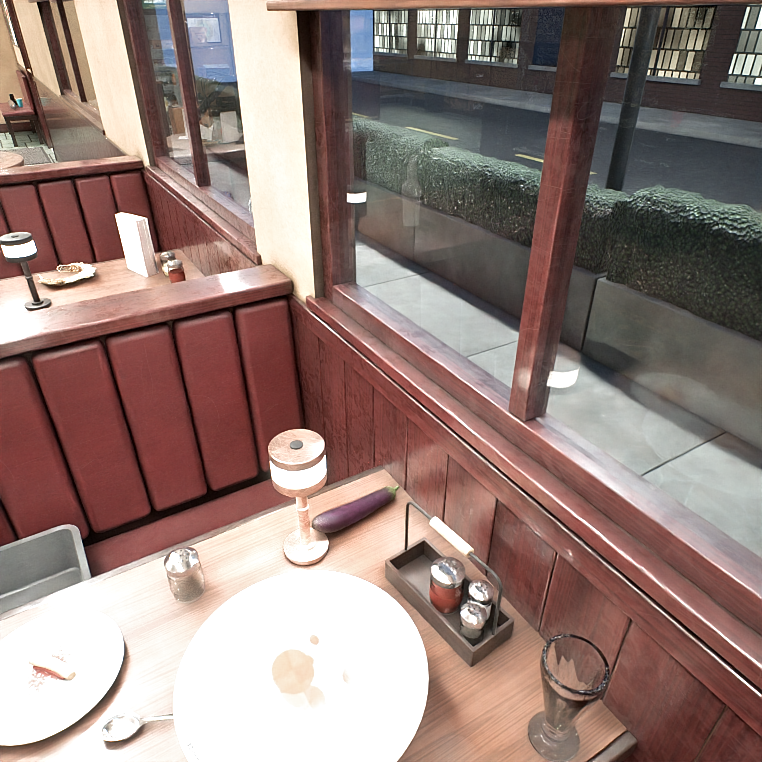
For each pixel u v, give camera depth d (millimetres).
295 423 1771
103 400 1446
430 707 909
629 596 788
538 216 798
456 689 933
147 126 2702
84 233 2878
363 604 866
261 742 702
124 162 2834
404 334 1211
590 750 856
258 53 1364
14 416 1355
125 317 1382
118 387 1472
